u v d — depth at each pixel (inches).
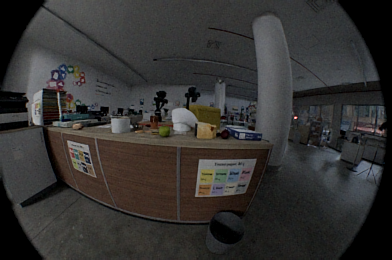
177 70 225.13
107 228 17.83
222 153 21.59
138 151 21.07
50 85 57.74
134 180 22.59
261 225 23.25
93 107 173.65
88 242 9.92
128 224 22.64
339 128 90.05
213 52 138.82
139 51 131.28
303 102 207.70
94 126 30.57
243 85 281.26
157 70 221.68
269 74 59.80
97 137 19.95
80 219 15.23
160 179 22.53
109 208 25.94
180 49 136.25
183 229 25.24
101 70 168.26
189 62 182.49
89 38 61.12
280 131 60.36
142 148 20.95
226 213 23.39
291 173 55.09
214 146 20.98
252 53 117.64
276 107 60.08
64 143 20.17
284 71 51.03
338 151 83.39
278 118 60.10
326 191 23.75
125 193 23.58
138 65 184.02
